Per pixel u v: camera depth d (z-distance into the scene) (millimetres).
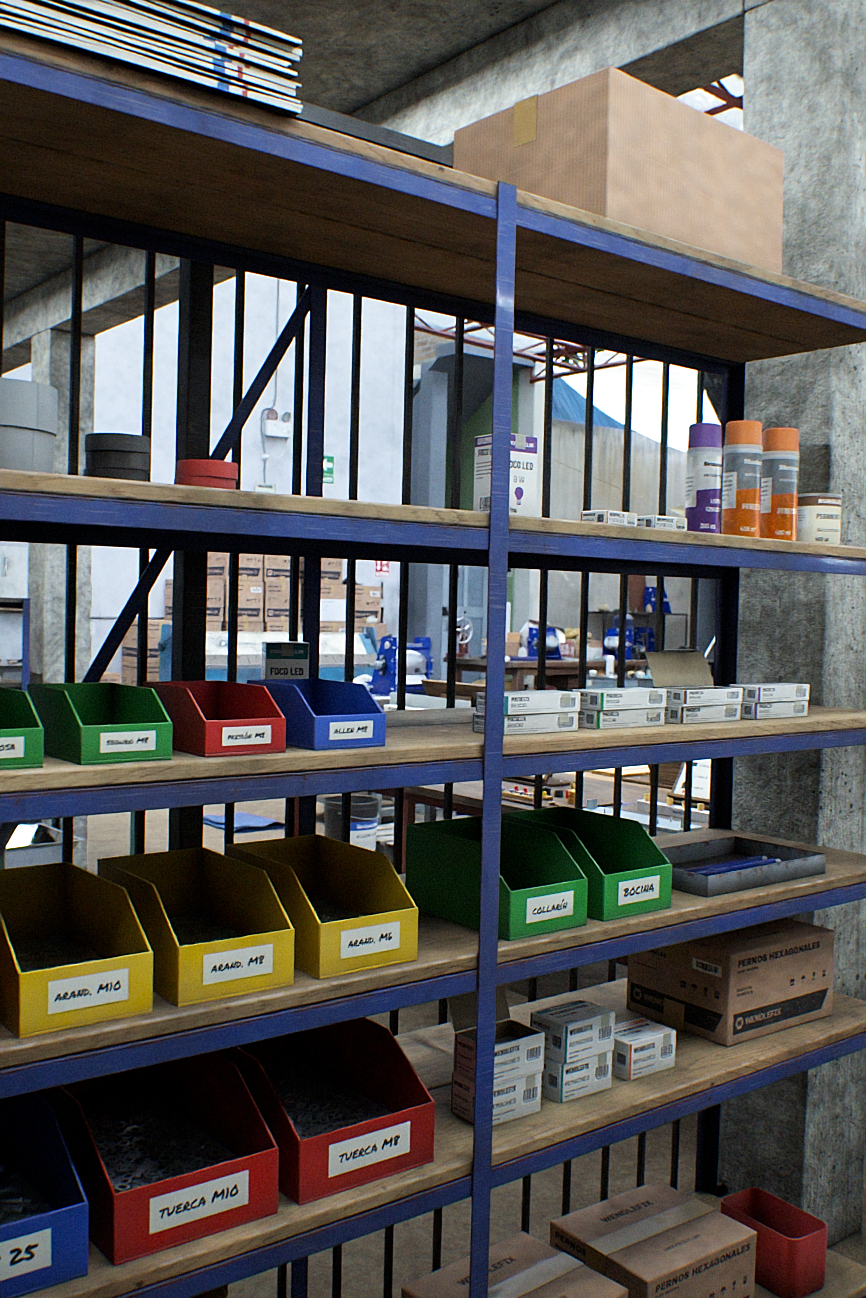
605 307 2098
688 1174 2964
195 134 1360
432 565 15085
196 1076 1592
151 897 1393
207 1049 1336
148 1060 1292
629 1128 1780
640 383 15029
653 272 1874
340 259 1847
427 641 7560
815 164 2509
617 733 1736
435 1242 2176
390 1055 1653
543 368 15449
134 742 1289
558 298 2047
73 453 1698
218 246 1781
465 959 1570
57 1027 1249
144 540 1739
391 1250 2109
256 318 11761
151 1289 1303
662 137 1811
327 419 12319
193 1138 1536
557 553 1641
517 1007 2216
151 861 1567
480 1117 1590
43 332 6013
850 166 2499
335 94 3735
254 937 1394
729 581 2564
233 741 1364
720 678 2570
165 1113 1626
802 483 2540
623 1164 3014
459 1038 1732
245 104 1323
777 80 2582
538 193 1834
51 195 1575
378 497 12754
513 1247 2023
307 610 1919
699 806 3574
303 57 3482
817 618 2511
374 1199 1492
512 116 1876
